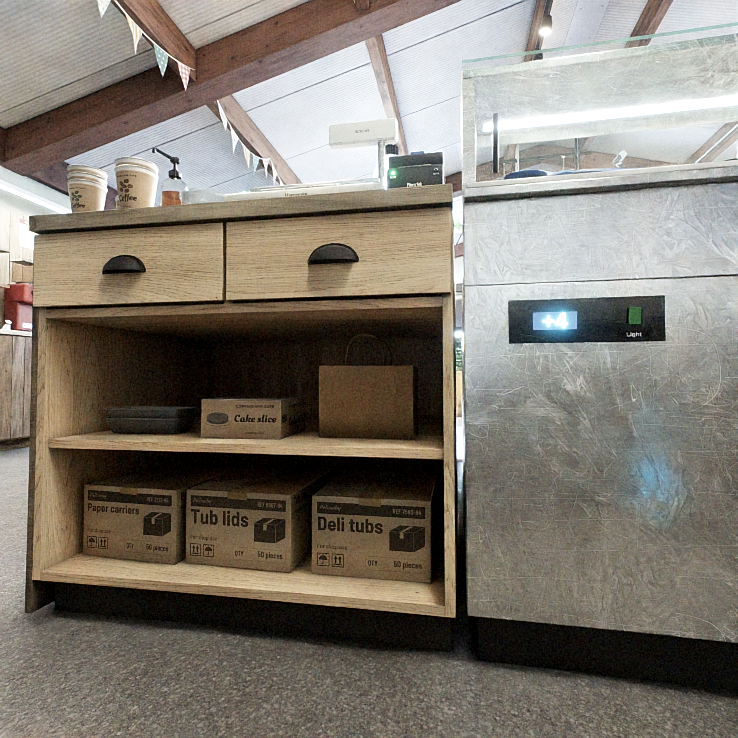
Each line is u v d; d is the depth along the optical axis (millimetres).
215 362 1761
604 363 836
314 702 787
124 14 3099
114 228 1032
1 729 735
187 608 1040
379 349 1643
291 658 909
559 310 852
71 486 1140
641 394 824
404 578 991
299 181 6231
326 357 1679
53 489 1090
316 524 1031
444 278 886
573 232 853
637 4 4331
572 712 765
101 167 4966
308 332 1413
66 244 1047
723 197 809
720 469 797
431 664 889
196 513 1090
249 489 1092
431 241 893
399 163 974
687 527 804
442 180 935
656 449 816
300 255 942
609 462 830
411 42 4320
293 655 919
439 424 1387
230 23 3639
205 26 3611
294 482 1165
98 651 938
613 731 725
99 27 3404
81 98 3982
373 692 811
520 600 851
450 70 4848
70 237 1045
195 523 1090
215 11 3507
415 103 5247
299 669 875
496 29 4442
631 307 821
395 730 725
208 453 1755
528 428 857
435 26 4206
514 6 4220
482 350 877
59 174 4662
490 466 868
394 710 768
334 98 4809
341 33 3641
